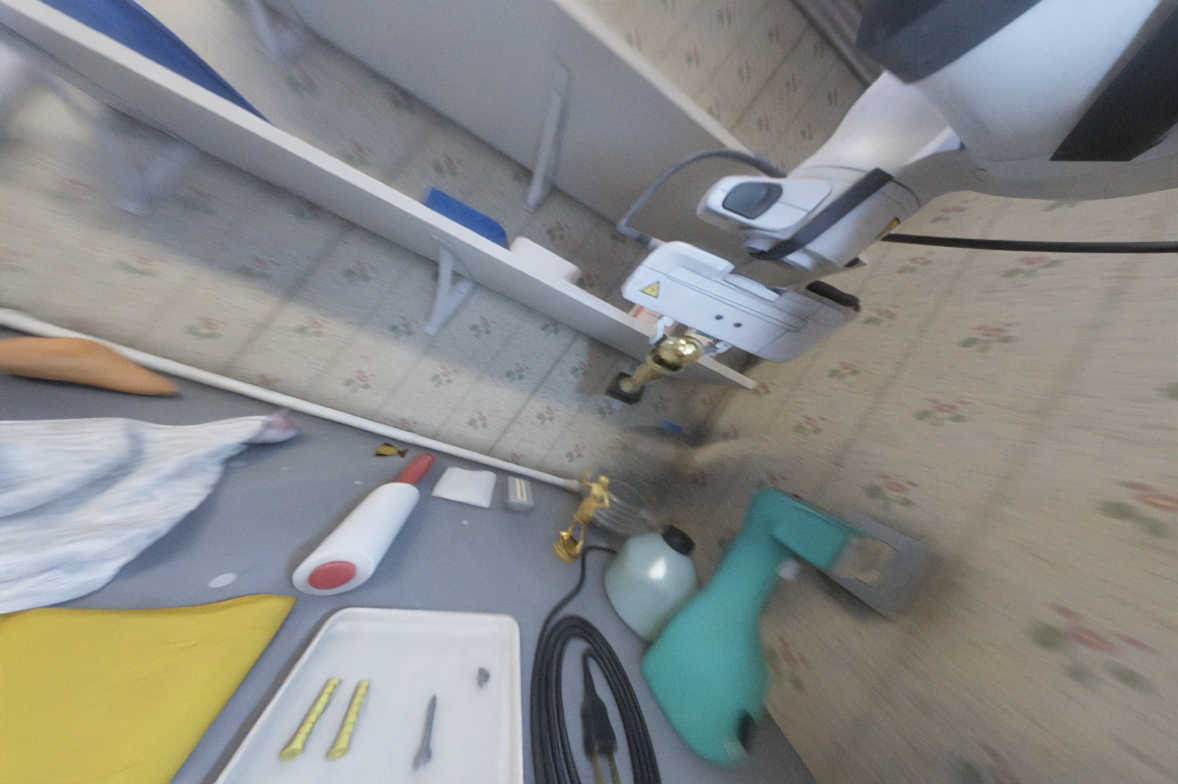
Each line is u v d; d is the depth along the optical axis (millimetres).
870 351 449
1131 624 188
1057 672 198
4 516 150
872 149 129
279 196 416
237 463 263
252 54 390
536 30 286
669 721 196
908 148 123
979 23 64
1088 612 201
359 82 425
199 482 220
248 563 185
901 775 220
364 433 416
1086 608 203
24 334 317
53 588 132
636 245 573
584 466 600
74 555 139
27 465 169
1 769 93
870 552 195
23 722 102
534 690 179
